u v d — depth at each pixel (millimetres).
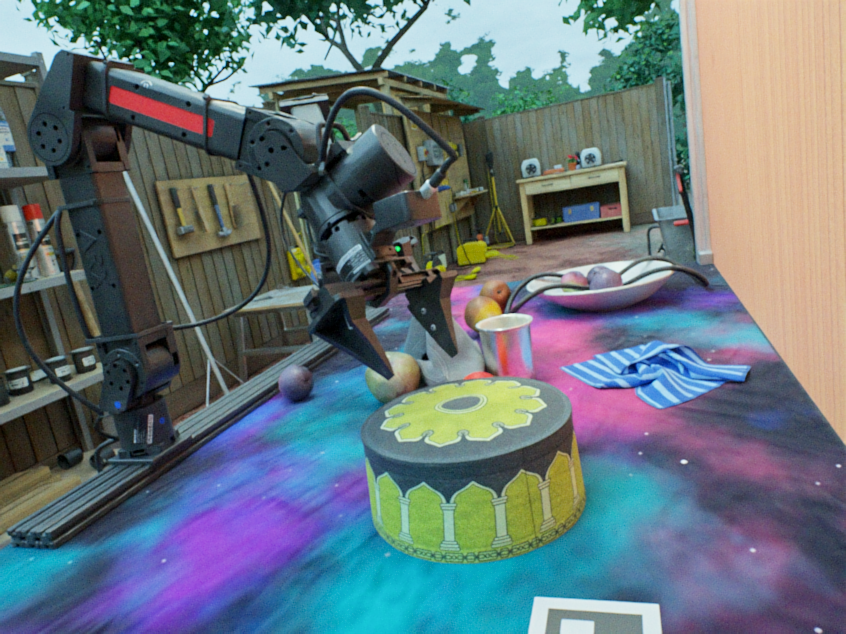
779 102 655
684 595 393
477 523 455
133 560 552
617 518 487
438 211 535
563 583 423
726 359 785
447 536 462
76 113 621
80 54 610
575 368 845
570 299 1082
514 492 453
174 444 750
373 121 5897
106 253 671
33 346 2723
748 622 363
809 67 539
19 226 2360
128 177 3197
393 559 485
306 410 870
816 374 609
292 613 442
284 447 750
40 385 2479
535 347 978
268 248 749
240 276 4136
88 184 655
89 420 2958
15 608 511
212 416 853
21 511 2241
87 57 619
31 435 2678
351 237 570
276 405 916
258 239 4363
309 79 6833
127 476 698
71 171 660
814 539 425
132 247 698
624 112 8180
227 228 4007
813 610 364
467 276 6411
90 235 671
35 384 2514
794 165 618
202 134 603
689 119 1336
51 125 630
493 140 8829
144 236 3375
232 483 675
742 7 804
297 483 647
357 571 477
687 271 1092
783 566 404
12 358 2630
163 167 3561
